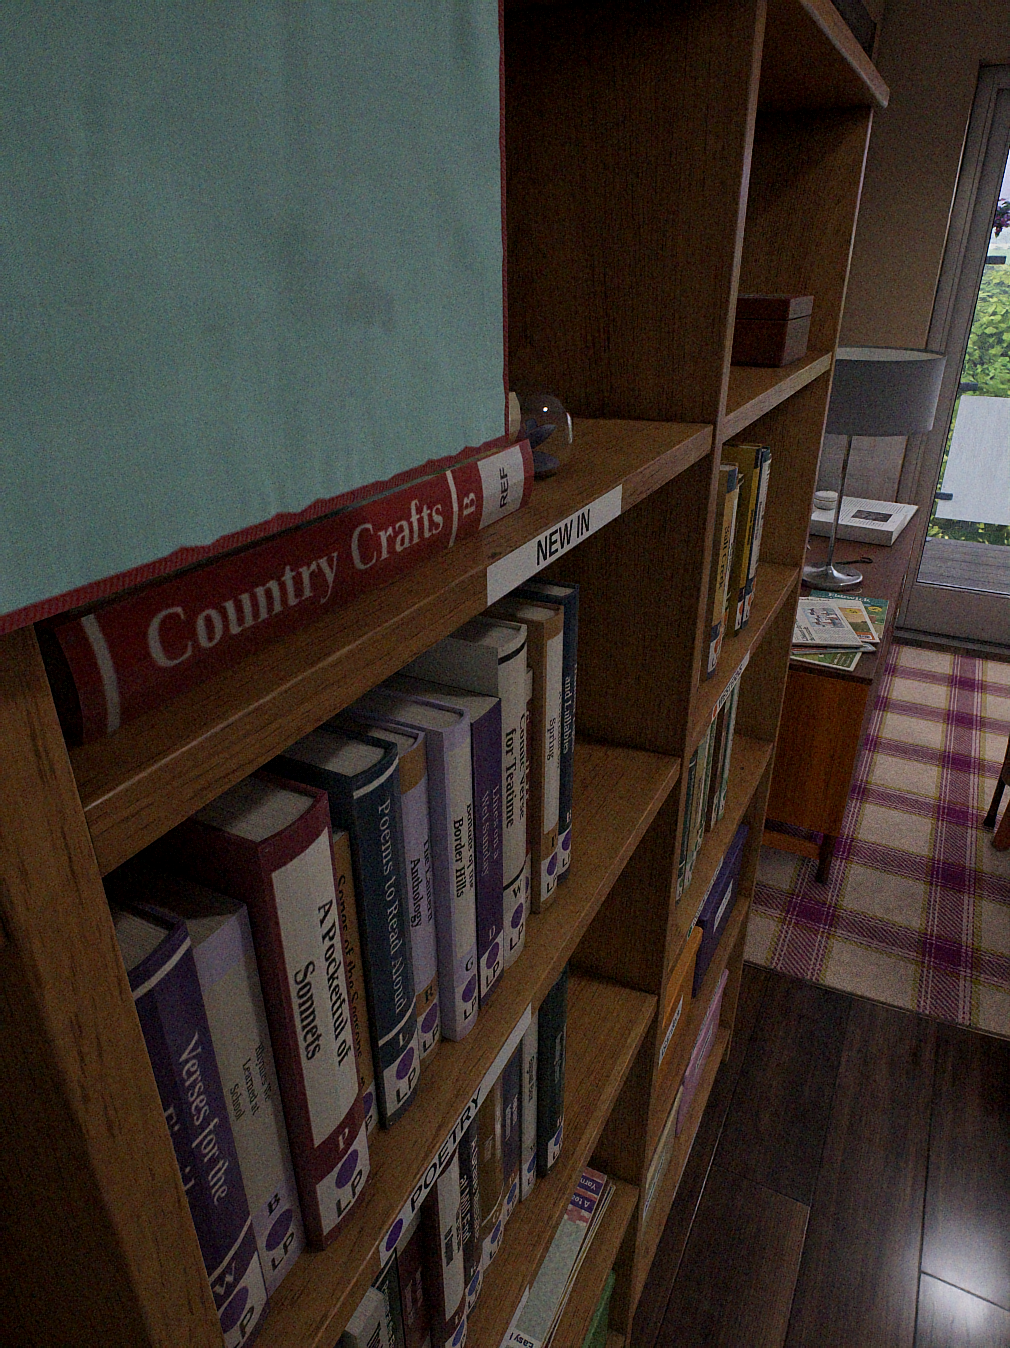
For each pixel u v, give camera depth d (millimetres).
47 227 153
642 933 924
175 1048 293
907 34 2872
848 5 2289
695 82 594
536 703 548
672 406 689
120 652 239
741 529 1007
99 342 166
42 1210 269
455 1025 515
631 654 795
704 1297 1378
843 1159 1587
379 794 386
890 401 2157
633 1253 1156
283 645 298
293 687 274
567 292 691
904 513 3170
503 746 497
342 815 382
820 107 1054
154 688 254
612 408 712
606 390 708
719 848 1182
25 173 148
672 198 629
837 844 2419
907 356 2407
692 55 589
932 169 2983
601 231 661
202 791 246
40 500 161
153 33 164
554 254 684
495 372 305
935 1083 1731
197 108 176
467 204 269
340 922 366
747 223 1154
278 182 199
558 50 625
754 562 1059
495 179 281
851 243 1112
